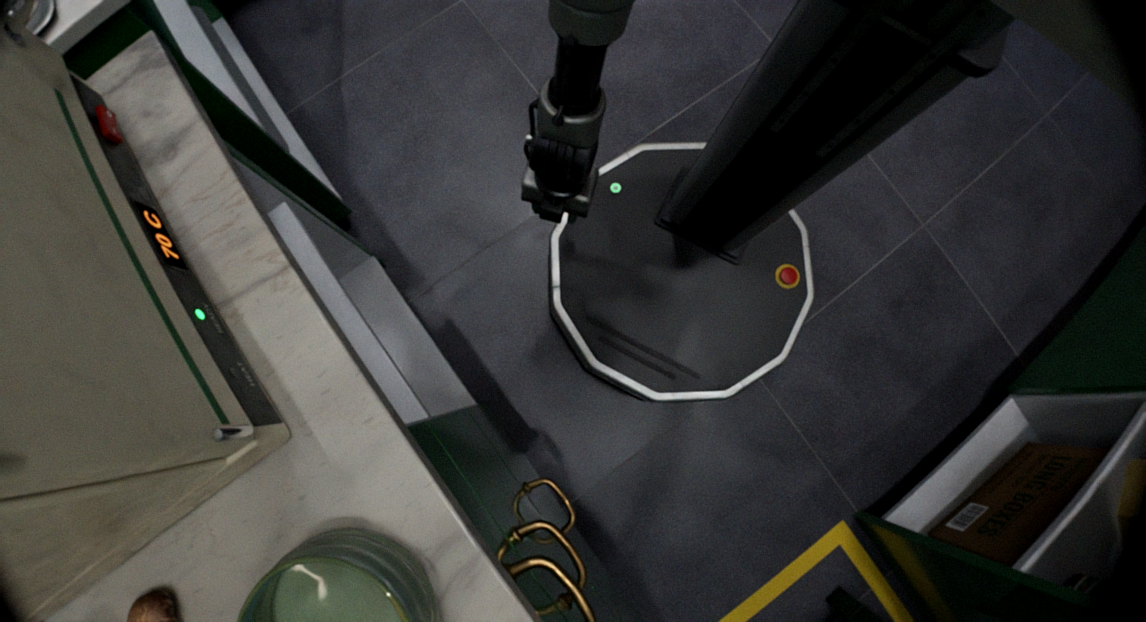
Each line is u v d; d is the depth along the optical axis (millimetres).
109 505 246
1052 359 1117
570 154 606
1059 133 1369
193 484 319
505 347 1273
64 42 479
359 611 374
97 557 313
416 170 1336
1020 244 1318
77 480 198
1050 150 1360
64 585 314
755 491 1227
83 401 209
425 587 359
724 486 1229
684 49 1388
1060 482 941
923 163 1348
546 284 1295
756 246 1042
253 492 397
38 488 178
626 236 1044
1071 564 745
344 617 373
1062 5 153
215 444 287
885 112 493
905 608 1185
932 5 368
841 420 1251
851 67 467
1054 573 743
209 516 394
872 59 445
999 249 1316
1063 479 941
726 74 1379
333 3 1406
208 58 884
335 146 1344
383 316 1174
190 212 429
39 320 210
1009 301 1296
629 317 1021
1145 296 992
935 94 446
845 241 1315
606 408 1253
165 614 356
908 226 1322
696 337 1016
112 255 296
